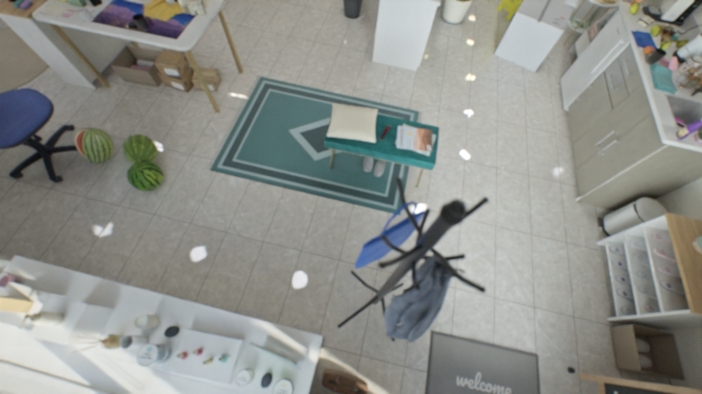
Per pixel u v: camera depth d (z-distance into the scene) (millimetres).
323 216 2449
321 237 2367
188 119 2797
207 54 3205
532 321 2187
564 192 2720
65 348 1487
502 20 3863
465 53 3508
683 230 1901
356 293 2192
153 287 2112
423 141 2304
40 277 1627
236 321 1600
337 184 2587
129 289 1633
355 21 3633
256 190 2513
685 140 1894
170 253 2228
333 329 2072
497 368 2026
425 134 2337
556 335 2154
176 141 2678
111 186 2438
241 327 1589
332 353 2005
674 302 1875
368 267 2285
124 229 2285
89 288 1621
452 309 2187
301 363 1533
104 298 1604
